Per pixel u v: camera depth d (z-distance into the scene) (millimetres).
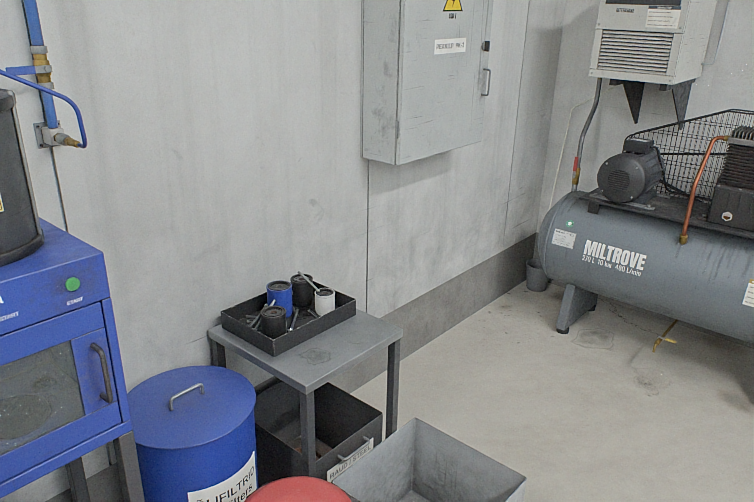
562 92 3390
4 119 1095
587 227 2954
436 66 2227
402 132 2180
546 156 3560
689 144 3041
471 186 3014
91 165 1561
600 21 2713
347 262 2444
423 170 2670
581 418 2573
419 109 2219
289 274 2212
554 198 3601
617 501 2153
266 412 2245
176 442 1571
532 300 3561
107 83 1536
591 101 3299
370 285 2601
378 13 2086
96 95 1523
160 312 1837
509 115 3110
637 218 2869
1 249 1124
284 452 1972
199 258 1893
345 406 2236
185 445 1562
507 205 3364
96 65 1504
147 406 1701
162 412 1676
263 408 2227
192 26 1668
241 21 1780
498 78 2935
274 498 1536
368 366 2754
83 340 1219
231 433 1634
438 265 2978
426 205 2760
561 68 3356
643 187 2749
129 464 1382
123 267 1705
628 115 3194
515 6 2878
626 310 3470
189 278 1884
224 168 1873
